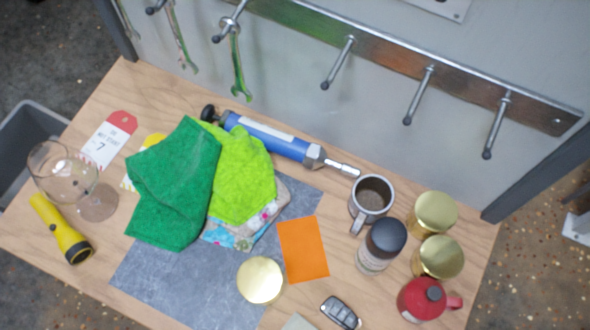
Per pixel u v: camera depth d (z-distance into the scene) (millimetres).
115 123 1097
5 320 1782
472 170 901
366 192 1035
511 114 700
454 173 941
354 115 926
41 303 1805
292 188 1045
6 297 1812
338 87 868
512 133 753
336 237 1007
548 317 1802
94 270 978
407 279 977
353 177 1028
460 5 584
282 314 950
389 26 675
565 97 638
